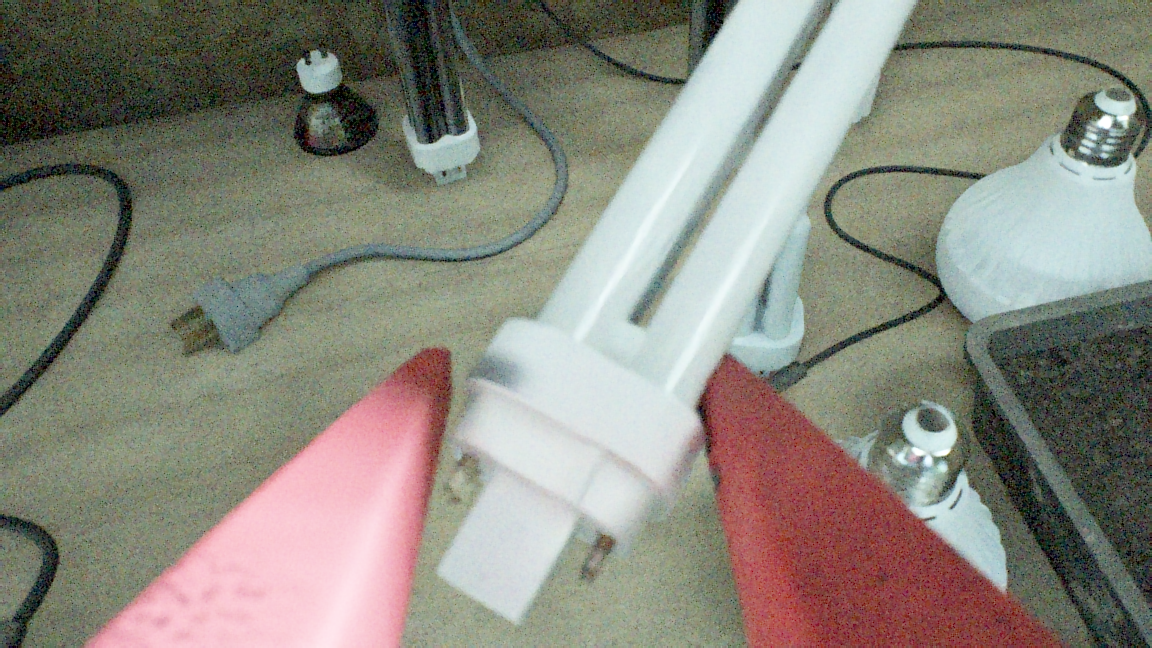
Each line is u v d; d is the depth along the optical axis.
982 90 0.545
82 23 0.598
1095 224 0.379
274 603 0.081
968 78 0.553
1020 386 0.363
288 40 0.642
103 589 0.367
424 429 0.121
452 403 0.418
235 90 0.662
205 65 0.642
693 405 0.133
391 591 0.098
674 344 0.132
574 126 0.539
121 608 0.361
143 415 0.420
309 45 0.649
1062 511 0.314
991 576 0.306
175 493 0.394
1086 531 0.306
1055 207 0.381
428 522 0.380
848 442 0.336
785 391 0.414
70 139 0.553
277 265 0.478
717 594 0.355
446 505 0.385
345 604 0.082
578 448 0.126
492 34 0.676
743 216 0.139
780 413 0.121
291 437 0.410
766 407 0.123
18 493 0.397
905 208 0.485
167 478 0.399
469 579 0.125
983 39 0.578
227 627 0.077
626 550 0.134
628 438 0.123
